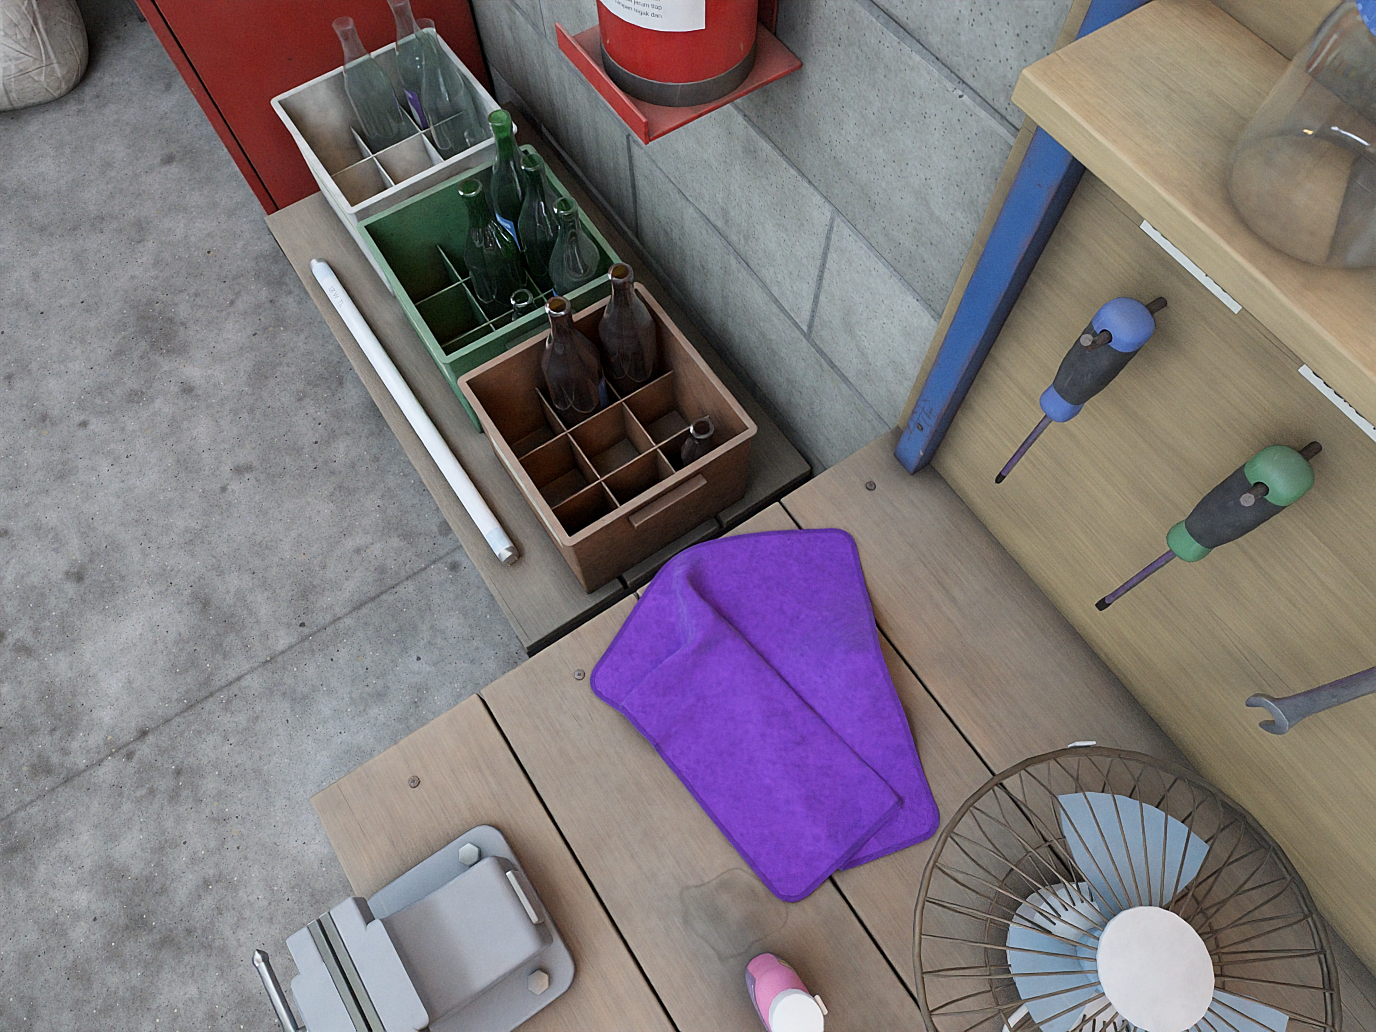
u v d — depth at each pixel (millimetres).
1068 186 530
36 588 1733
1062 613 822
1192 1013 550
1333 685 516
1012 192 554
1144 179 366
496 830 738
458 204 1205
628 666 805
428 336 1072
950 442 832
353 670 1666
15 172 2175
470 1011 683
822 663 775
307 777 1587
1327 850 669
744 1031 690
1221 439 548
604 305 1090
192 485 1823
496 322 1190
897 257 789
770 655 808
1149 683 759
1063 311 609
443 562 1753
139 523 1789
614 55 703
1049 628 821
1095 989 605
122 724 1625
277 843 1542
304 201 1405
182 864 1527
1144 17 403
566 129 1363
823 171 816
